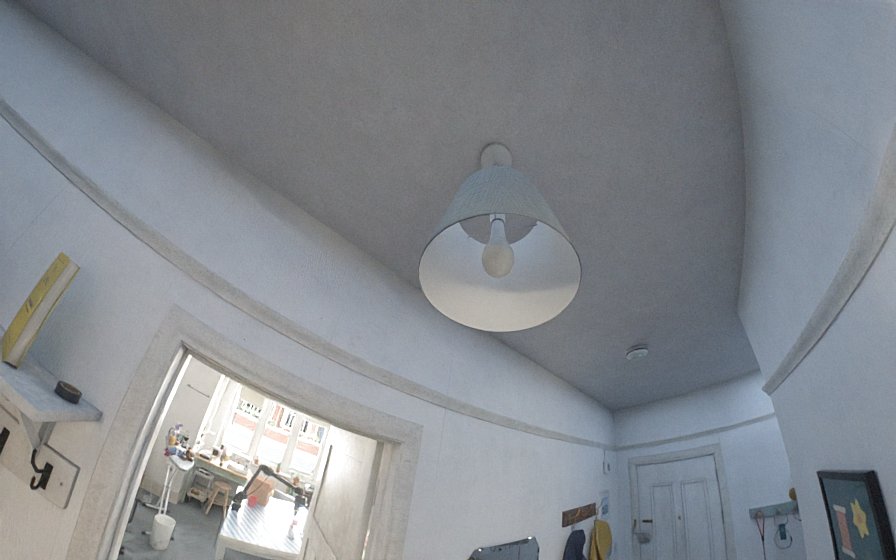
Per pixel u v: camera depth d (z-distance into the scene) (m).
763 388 0.525
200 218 0.560
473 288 0.488
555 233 0.377
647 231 0.614
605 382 1.595
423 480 0.745
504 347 1.315
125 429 0.272
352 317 0.817
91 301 0.286
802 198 0.195
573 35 0.339
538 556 0.883
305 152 0.641
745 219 0.454
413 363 0.910
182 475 2.092
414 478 0.714
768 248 0.368
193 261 0.504
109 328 0.310
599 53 0.347
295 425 4.199
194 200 0.557
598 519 1.365
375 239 0.883
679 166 0.445
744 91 0.249
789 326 0.328
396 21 0.379
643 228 0.611
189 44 0.374
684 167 0.441
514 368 1.308
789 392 0.350
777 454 0.764
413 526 0.652
